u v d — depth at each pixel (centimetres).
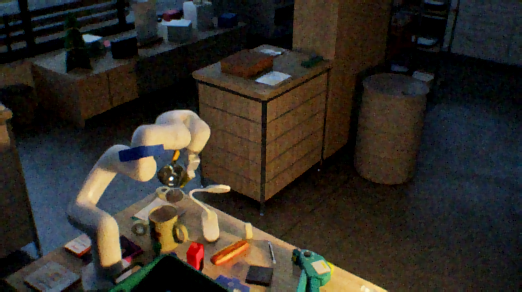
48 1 871.7
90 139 443.4
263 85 320.0
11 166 280.8
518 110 517.3
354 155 402.7
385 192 381.0
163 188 204.6
